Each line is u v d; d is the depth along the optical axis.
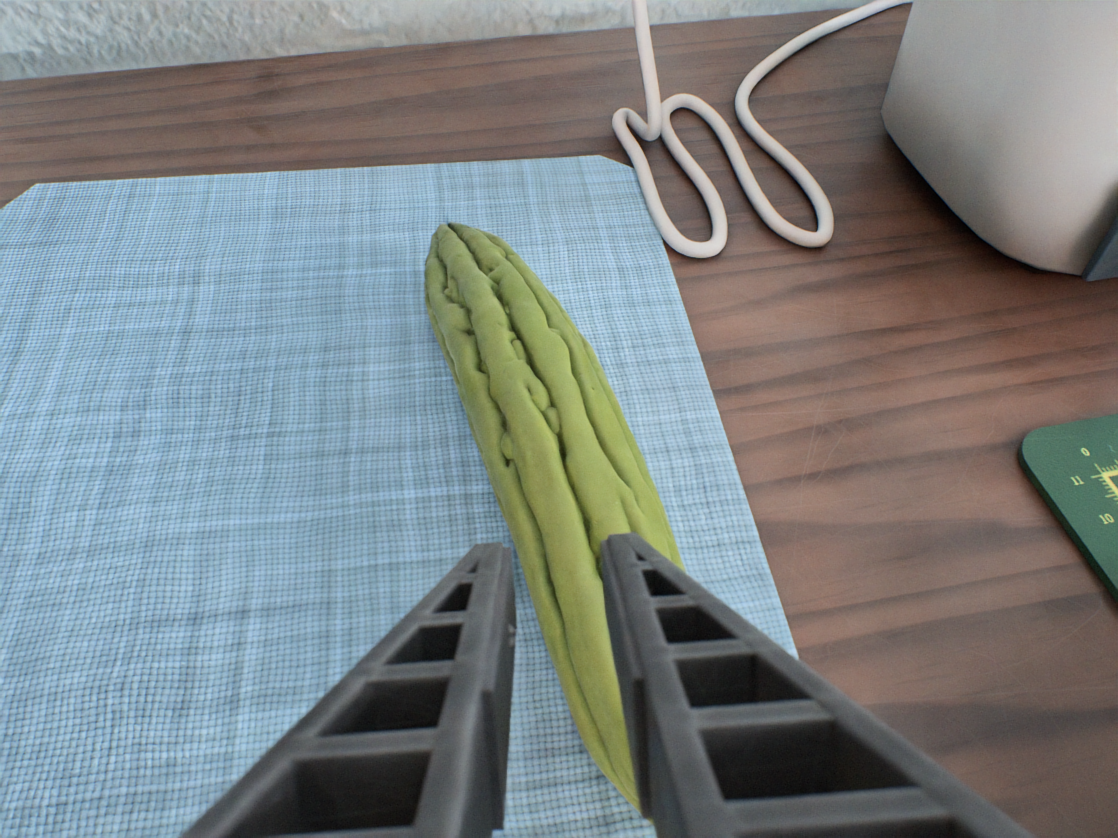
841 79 0.373
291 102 0.347
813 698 0.070
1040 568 0.220
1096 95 0.240
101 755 0.181
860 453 0.242
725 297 0.281
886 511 0.229
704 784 0.059
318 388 0.248
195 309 0.267
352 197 0.306
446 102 0.351
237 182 0.309
